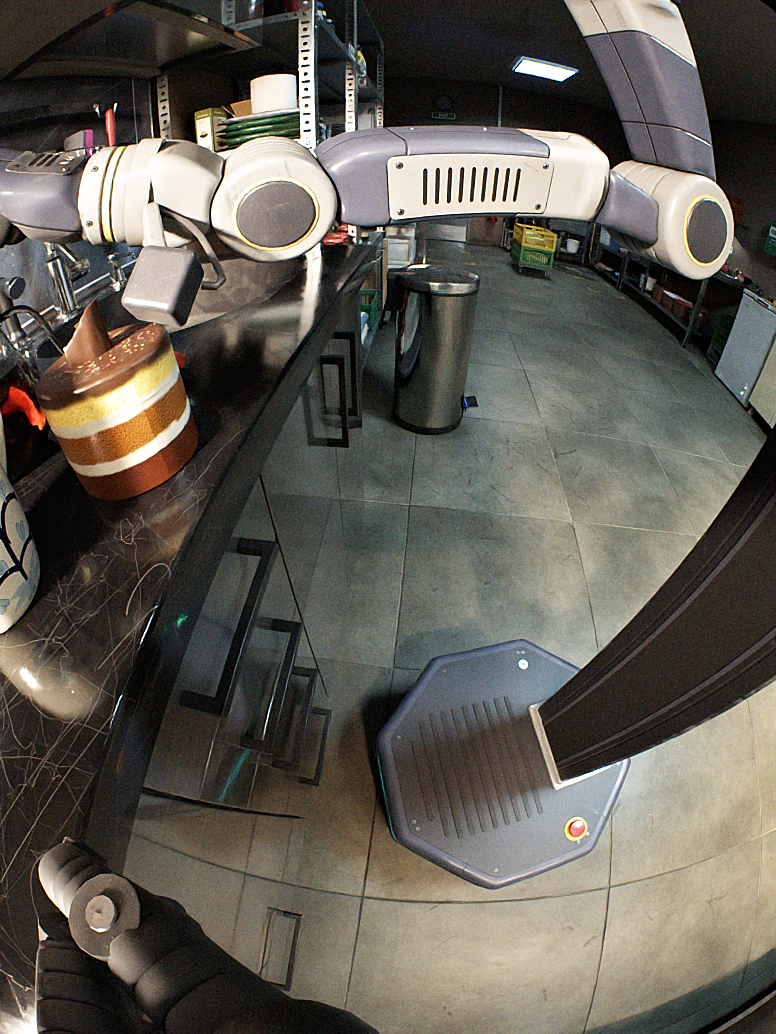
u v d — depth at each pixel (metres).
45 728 0.118
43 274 0.505
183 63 0.431
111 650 0.146
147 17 0.164
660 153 0.151
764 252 1.864
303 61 0.488
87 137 0.377
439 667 0.784
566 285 3.787
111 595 0.164
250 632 0.283
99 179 0.110
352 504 0.985
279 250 0.180
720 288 2.705
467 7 1.080
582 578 1.213
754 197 1.659
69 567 0.174
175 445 0.211
